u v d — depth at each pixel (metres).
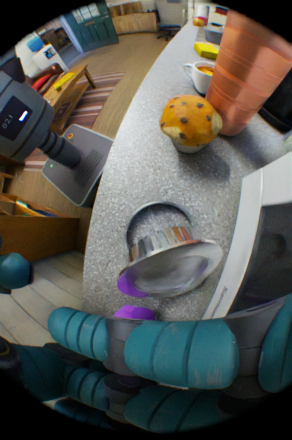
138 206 0.180
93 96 1.192
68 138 0.884
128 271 0.085
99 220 0.184
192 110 0.104
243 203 0.143
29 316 0.263
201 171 0.174
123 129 0.186
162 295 0.140
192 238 0.106
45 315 0.322
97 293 0.181
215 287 0.168
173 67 0.184
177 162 0.177
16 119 0.228
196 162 0.175
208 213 0.172
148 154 0.181
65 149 0.675
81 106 1.199
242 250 0.123
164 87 0.183
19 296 0.318
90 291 0.182
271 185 0.091
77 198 0.853
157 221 0.177
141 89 0.187
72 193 0.859
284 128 0.150
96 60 1.272
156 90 0.184
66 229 0.974
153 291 0.127
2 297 0.235
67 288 0.577
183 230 0.109
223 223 0.170
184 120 0.109
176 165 0.177
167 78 0.184
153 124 0.182
